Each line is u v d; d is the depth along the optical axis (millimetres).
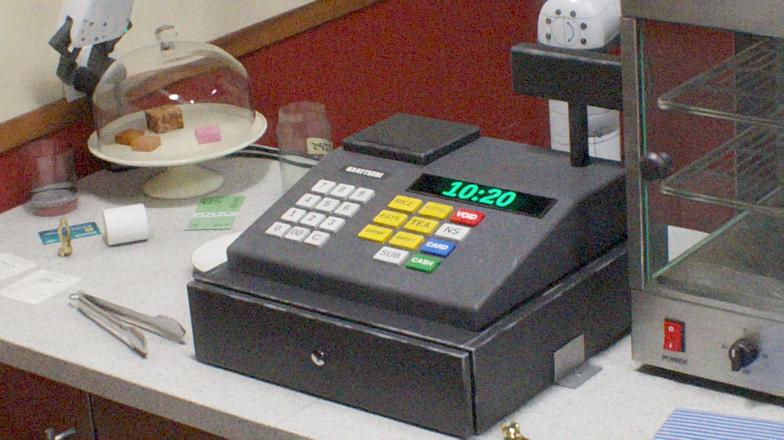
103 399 2346
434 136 2382
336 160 2383
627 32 2040
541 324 2134
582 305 2197
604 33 2439
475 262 2134
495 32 3801
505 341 2082
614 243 2274
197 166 2885
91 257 2646
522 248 2134
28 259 2656
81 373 2326
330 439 2093
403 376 2091
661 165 2041
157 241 2684
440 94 3690
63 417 2413
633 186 2102
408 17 3570
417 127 2420
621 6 2034
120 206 2828
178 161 2738
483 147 2376
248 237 2288
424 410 2088
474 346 2042
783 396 2068
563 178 2253
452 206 2236
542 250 2147
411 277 2140
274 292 2217
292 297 2200
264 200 2806
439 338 2067
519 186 2239
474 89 3777
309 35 3356
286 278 2233
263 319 2202
